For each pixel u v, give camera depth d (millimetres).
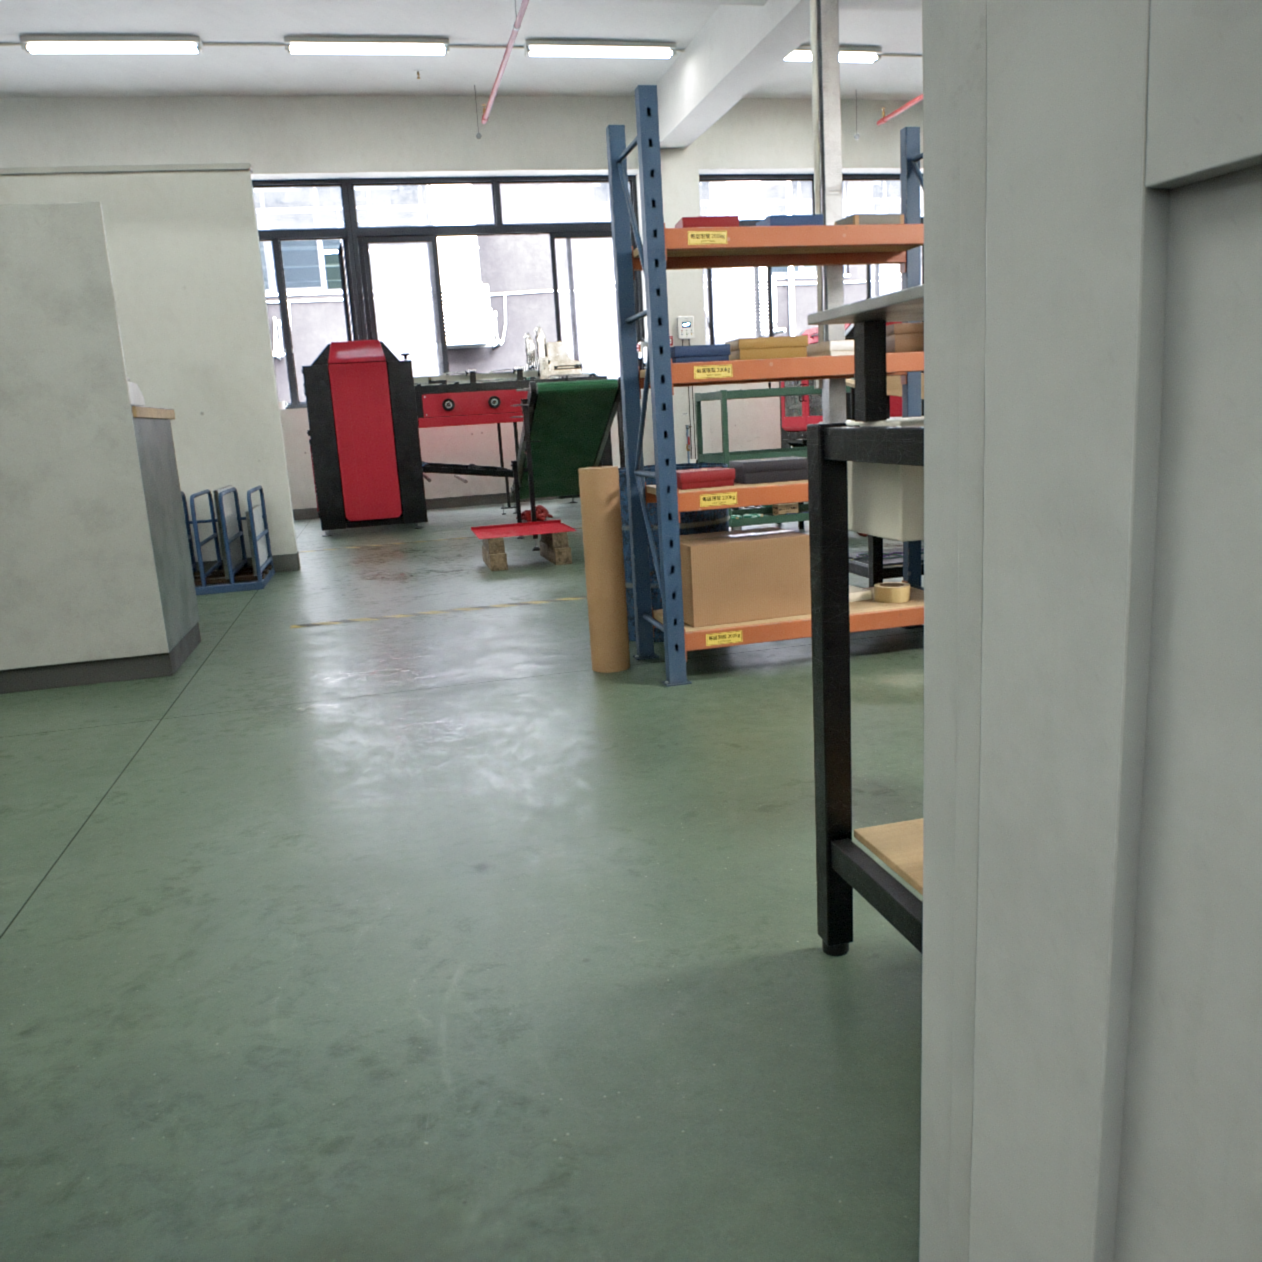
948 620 678
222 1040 1344
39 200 5313
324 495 7750
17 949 1620
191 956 1569
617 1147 1104
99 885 1843
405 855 1899
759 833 1901
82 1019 1410
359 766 2419
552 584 4906
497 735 2594
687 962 1471
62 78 8016
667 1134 1120
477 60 8288
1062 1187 547
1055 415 484
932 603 696
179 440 5701
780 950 1487
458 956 1525
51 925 1697
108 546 3346
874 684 2848
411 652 3612
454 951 1541
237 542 5724
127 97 8555
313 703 3009
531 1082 1223
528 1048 1290
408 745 2556
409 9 7171
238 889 1795
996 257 510
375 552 6625
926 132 639
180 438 5700
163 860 1939
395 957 1533
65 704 3173
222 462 5776
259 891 1783
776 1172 1053
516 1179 1065
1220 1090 453
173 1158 1124
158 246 5487
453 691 3049
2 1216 1048
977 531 612
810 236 2807
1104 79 429
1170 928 471
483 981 1453
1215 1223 464
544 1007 1379
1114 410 448
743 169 9900
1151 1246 506
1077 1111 528
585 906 1659
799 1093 1174
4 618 3314
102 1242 1007
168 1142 1151
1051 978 537
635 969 1460
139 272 5490
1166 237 425
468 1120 1162
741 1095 1176
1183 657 446
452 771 2345
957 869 677
